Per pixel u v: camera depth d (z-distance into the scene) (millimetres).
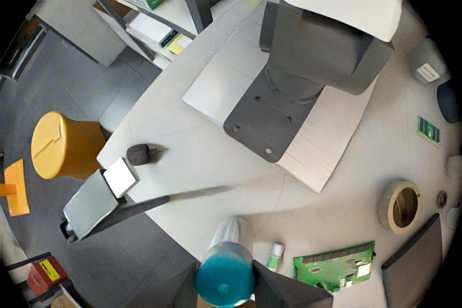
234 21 261
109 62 1245
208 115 242
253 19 245
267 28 113
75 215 82
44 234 1263
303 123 231
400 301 194
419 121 223
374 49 82
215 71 244
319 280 227
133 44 1060
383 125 233
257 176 246
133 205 157
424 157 222
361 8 66
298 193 241
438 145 216
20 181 1310
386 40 76
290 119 229
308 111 222
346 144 225
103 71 1272
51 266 1129
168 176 256
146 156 240
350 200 233
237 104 229
